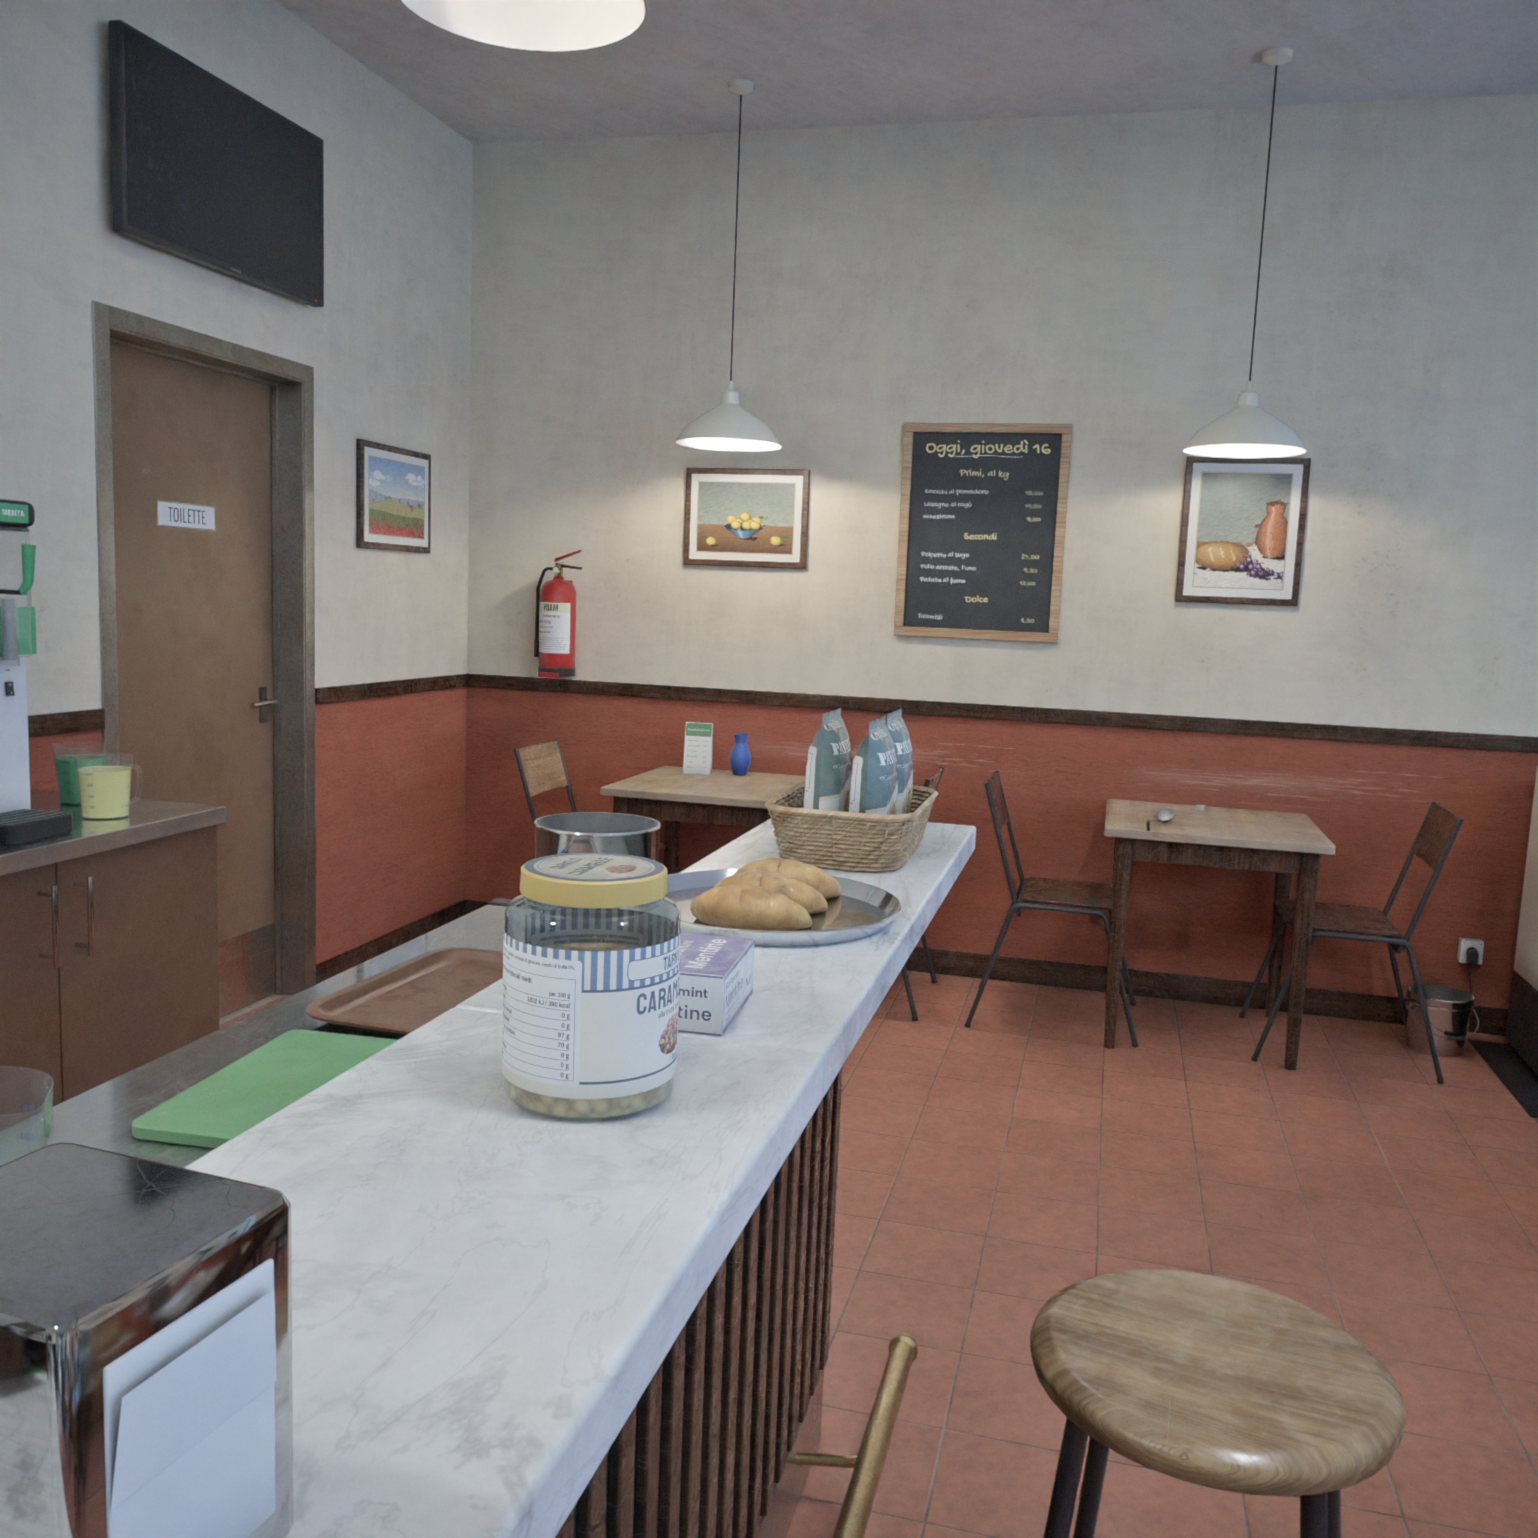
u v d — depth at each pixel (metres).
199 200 3.701
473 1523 0.495
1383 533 4.644
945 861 1.804
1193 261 4.697
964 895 5.165
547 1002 0.860
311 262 4.218
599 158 5.193
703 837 5.409
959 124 4.842
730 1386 1.609
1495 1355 2.653
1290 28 3.971
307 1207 0.738
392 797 5.077
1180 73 4.335
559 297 5.299
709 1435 1.537
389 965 1.903
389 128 4.729
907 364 4.987
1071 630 4.948
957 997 4.920
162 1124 1.288
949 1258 2.956
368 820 4.923
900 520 5.039
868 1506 1.841
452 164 5.172
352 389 4.622
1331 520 4.681
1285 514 4.698
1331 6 3.817
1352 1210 3.279
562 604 5.280
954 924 5.189
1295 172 4.583
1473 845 4.687
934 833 2.020
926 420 4.993
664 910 1.448
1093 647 4.936
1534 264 4.434
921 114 4.794
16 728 2.761
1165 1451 1.113
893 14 3.987
